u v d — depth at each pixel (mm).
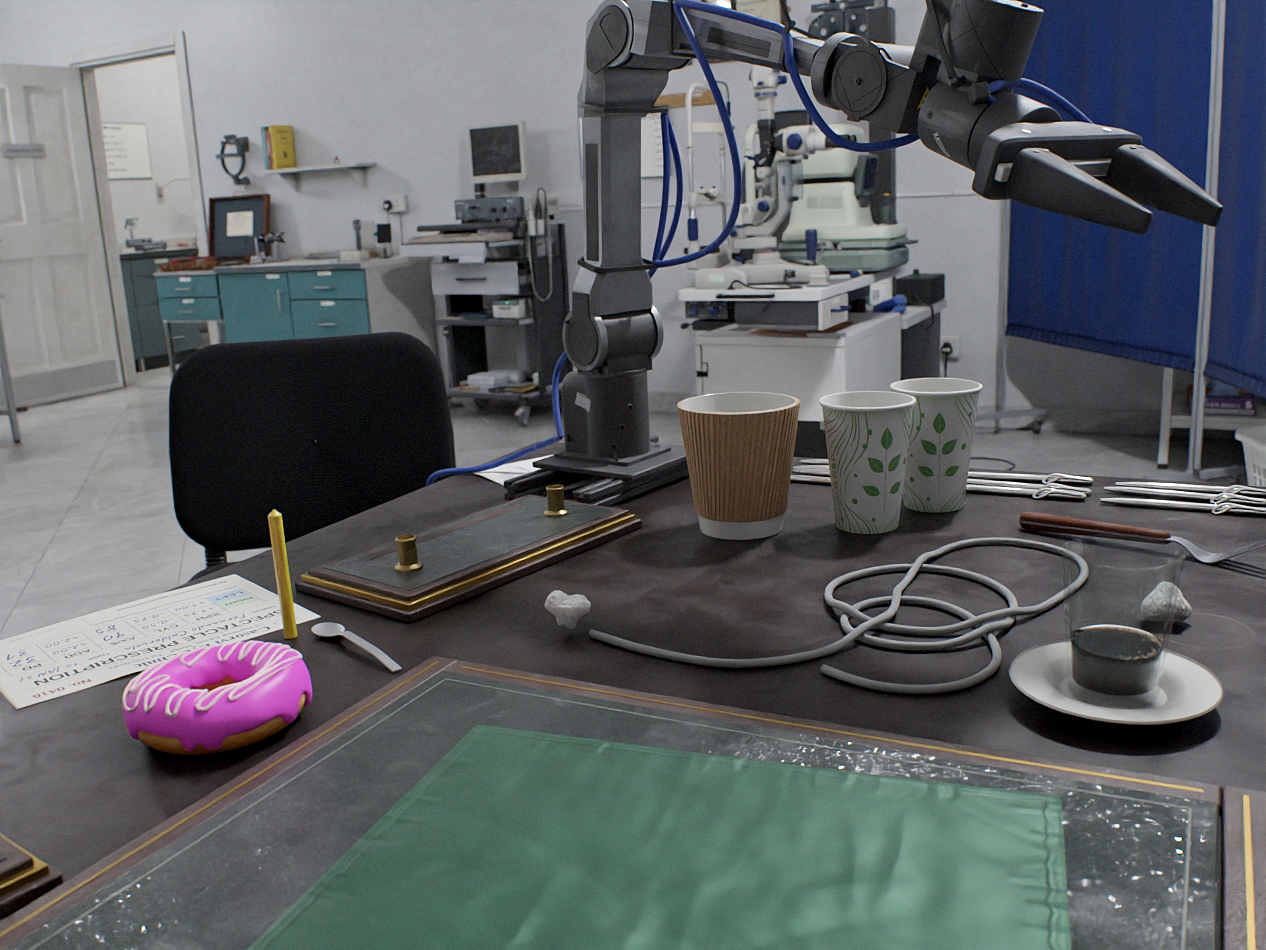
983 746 574
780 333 3316
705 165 5174
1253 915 406
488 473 1209
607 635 735
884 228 3330
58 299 6900
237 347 1907
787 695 646
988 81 741
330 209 6224
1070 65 3923
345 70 5958
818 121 845
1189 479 3529
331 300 5656
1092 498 1010
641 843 474
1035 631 718
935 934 405
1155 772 538
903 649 698
